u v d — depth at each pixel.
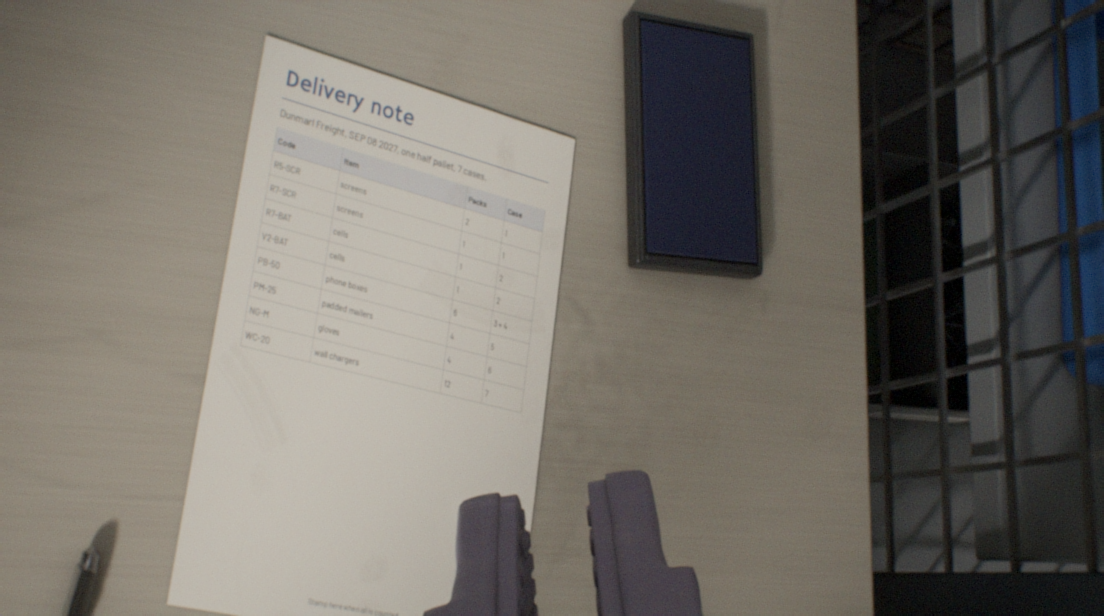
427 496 0.501
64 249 0.458
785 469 0.578
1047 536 0.666
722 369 0.571
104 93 0.472
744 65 0.586
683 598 0.170
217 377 0.473
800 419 0.585
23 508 0.439
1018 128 0.702
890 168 1.074
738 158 0.576
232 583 0.464
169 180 0.478
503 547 0.191
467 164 0.531
